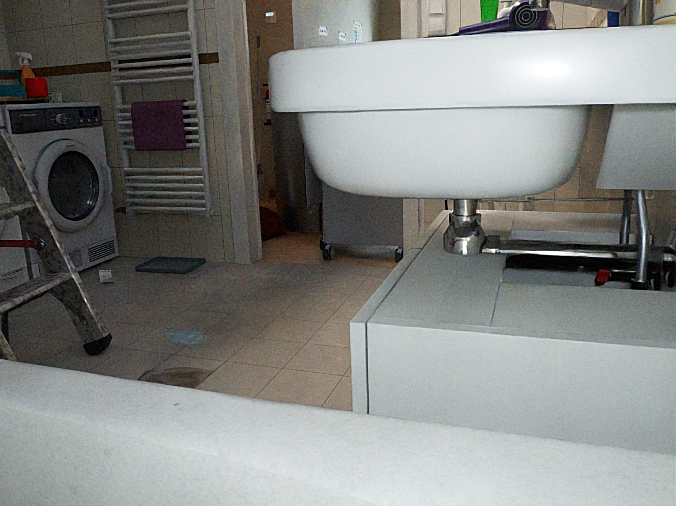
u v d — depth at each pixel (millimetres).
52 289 1834
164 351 1976
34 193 1860
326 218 2978
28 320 2315
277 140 3633
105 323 2254
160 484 415
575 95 434
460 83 459
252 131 2926
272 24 4710
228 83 2789
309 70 511
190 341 2051
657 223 816
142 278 2831
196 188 3000
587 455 366
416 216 2652
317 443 394
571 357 494
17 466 472
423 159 528
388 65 475
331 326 2141
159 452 412
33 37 3101
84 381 495
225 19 2713
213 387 1712
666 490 329
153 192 2988
